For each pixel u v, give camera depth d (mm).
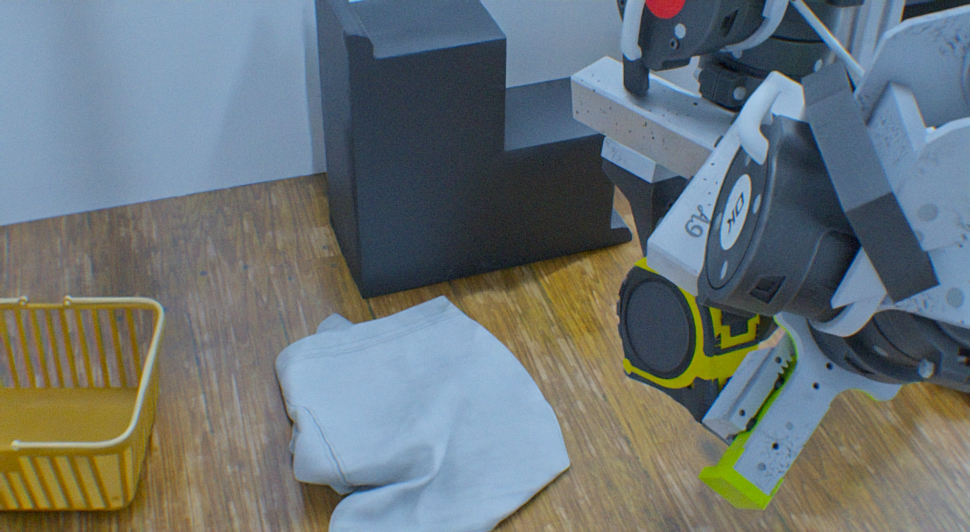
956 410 871
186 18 979
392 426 815
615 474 819
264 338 923
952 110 418
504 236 973
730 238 411
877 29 1169
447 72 864
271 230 1033
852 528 783
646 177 649
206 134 1045
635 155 652
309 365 872
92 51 969
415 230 938
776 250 385
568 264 1002
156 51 987
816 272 391
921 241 372
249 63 1019
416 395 844
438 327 933
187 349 911
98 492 792
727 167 471
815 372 491
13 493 756
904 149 385
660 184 654
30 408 853
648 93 556
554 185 960
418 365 896
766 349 511
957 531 781
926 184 360
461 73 868
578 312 953
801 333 493
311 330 931
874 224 367
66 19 947
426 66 855
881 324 434
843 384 491
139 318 939
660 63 539
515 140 935
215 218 1046
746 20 529
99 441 829
